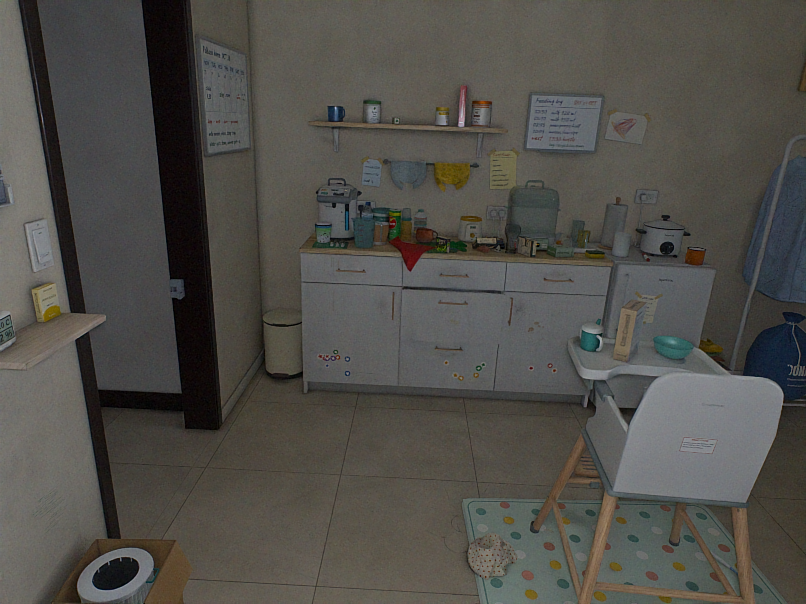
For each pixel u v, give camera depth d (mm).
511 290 2804
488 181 3093
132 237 2547
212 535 2002
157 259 2577
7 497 1275
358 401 2994
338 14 2846
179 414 2794
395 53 2896
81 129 2398
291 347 3159
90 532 1624
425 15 2834
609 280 2824
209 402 2619
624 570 1915
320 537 2013
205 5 2295
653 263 2757
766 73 2867
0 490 1252
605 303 2866
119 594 1417
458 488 2314
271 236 3238
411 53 2894
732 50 2838
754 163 3013
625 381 2901
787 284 2790
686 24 2807
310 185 3134
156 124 2214
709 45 2834
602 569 1916
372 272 2798
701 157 3013
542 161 3048
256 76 2956
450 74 2920
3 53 1200
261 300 3368
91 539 1631
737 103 2918
